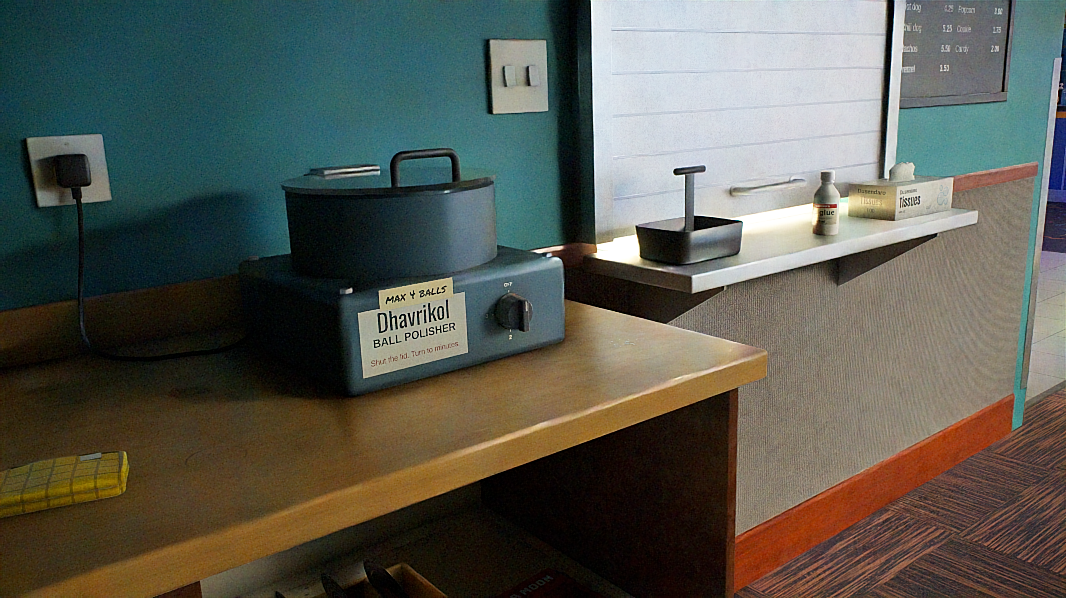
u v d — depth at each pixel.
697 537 1.114
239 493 0.684
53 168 1.044
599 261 1.570
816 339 2.139
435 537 1.427
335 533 1.364
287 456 0.752
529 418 0.819
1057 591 2.044
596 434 0.849
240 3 1.156
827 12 1.878
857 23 1.953
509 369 0.966
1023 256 2.801
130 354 1.080
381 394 0.900
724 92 1.715
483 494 1.528
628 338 1.069
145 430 0.824
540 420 0.813
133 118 1.098
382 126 1.315
